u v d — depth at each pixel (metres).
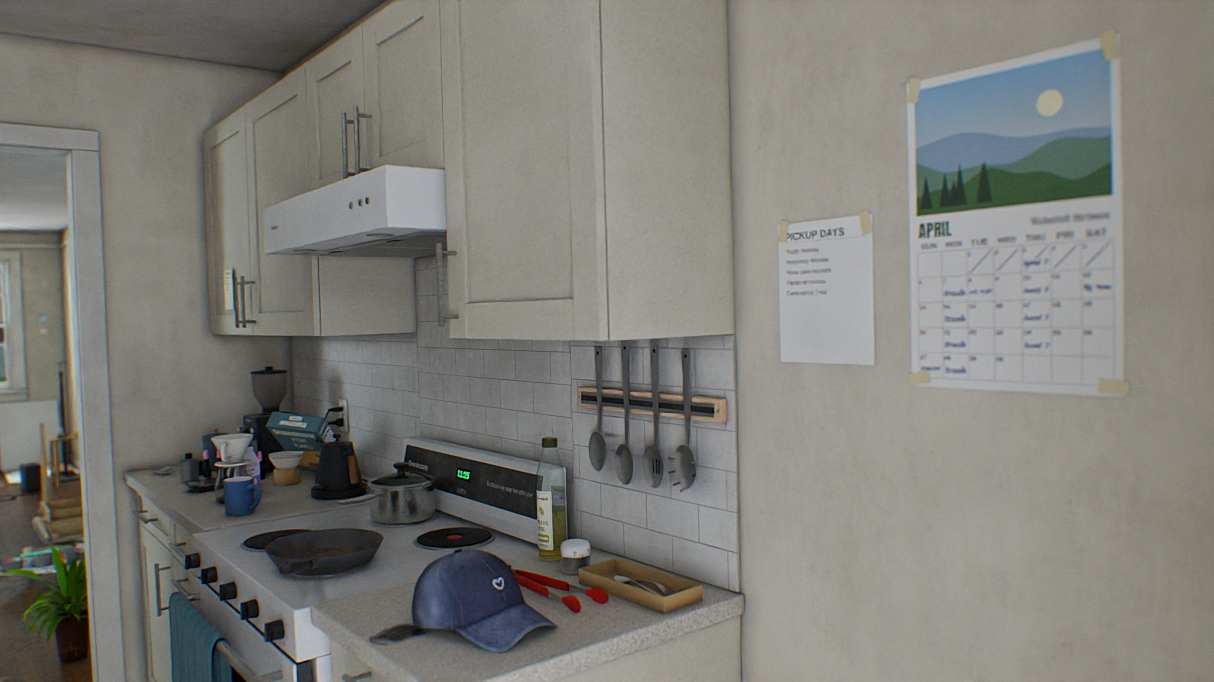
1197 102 0.999
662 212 1.472
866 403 1.376
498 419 2.232
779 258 1.501
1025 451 1.179
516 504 2.037
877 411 1.361
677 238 1.495
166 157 3.155
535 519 1.969
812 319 1.452
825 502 1.447
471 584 1.411
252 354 3.359
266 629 1.622
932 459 1.290
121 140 3.060
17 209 7.089
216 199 3.123
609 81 1.396
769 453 1.539
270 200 2.651
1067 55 1.112
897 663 1.350
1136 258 1.059
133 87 3.081
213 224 3.165
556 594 1.562
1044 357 1.153
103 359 3.016
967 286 1.235
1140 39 1.043
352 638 1.444
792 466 1.499
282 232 2.171
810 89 1.435
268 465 2.985
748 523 1.585
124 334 3.074
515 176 1.576
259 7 2.688
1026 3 1.150
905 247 1.310
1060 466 1.142
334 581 1.758
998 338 1.202
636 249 1.436
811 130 1.437
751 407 1.567
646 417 1.779
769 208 1.515
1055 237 1.135
